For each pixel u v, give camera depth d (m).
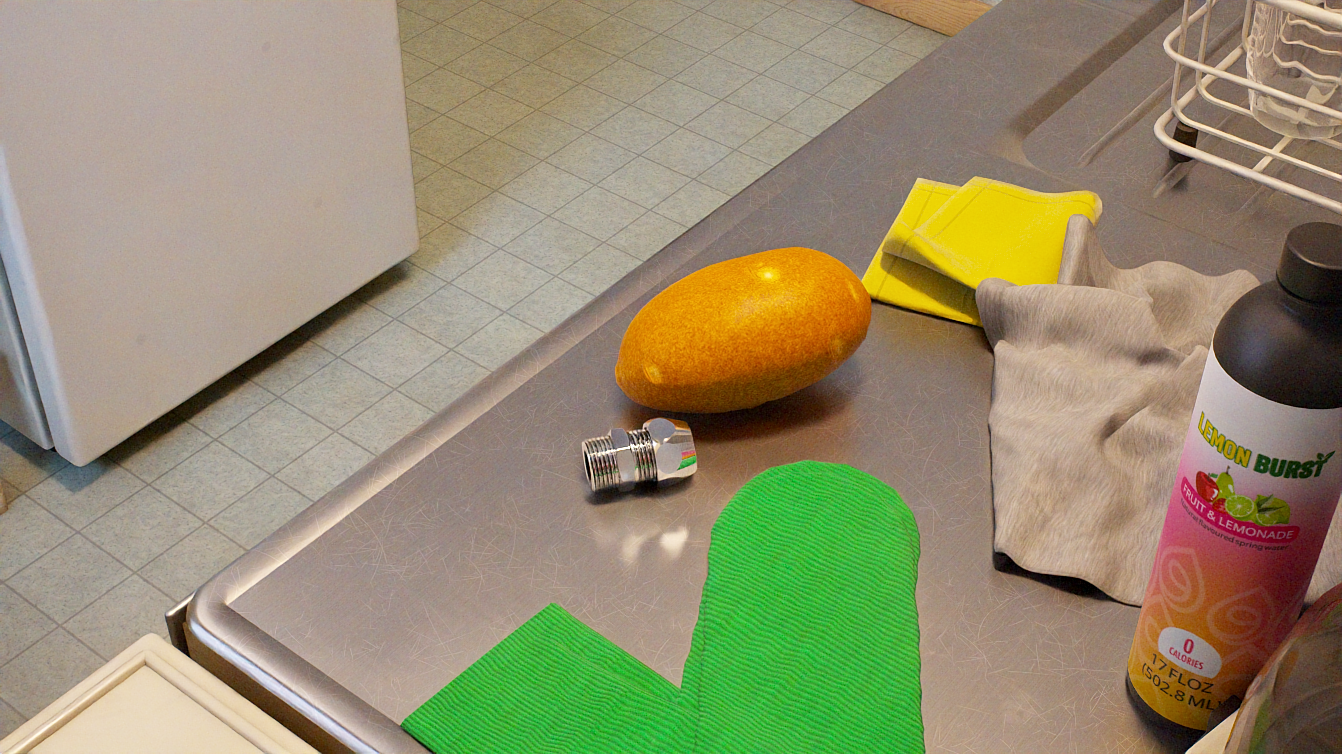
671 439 0.753
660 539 0.744
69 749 0.661
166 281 1.994
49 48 1.739
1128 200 0.952
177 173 1.940
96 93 1.808
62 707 0.676
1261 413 0.564
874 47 2.867
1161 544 0.636
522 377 0.823
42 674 1.848
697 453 0.785
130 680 0.686
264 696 0.699
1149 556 0.728
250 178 2.033
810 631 0.698
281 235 2.113
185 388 2.089
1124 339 0.803
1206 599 0.619
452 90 2.750
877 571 0.723
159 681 0.686
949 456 0.785
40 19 1.717
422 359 2.249
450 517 0.753
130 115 1.855
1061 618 0.713
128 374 2.005
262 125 2.013
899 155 0.971
